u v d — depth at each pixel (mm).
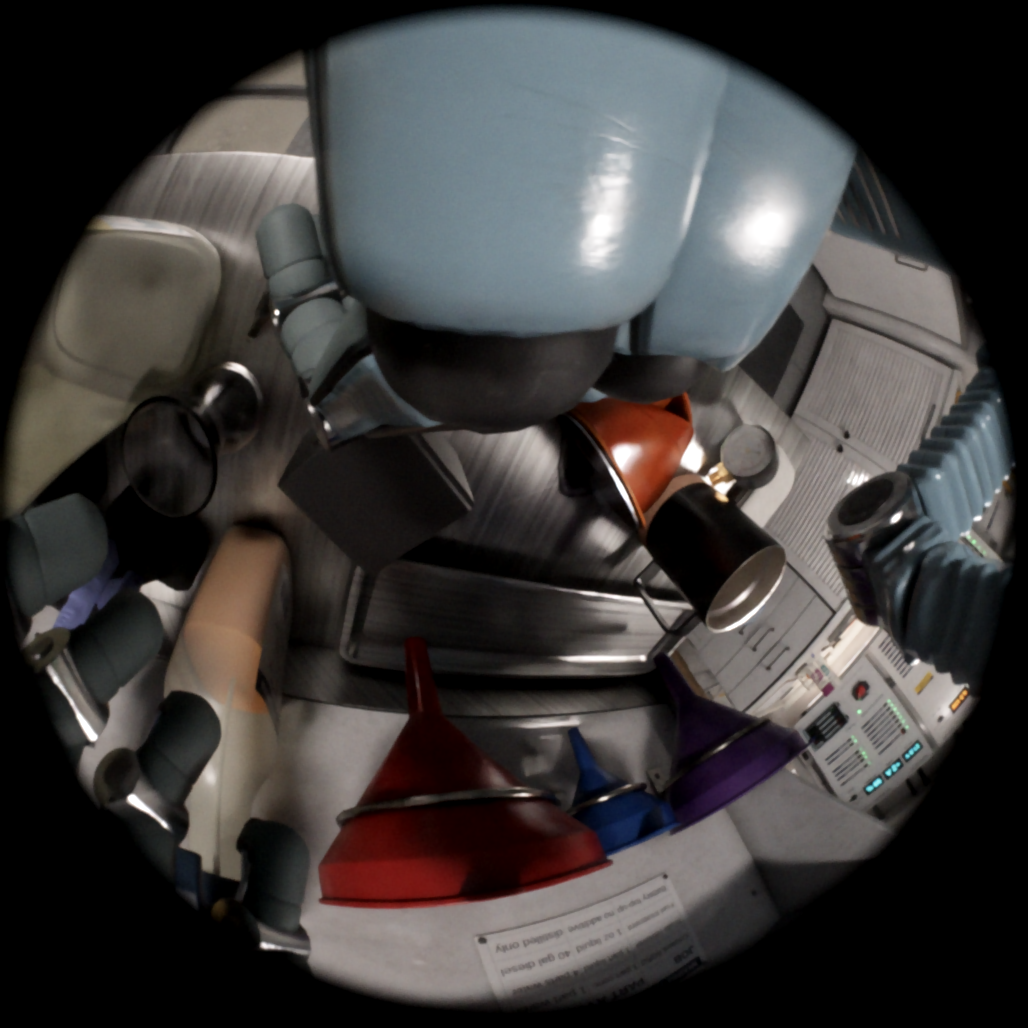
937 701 652
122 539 160
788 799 227
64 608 95
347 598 291
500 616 337
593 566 340
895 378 947
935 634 85
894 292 721
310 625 296
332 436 57
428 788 136
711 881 194
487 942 125
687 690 326
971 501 116
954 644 69
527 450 263
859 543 173
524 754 303
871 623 178
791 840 193
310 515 131
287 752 209
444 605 314
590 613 369
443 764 155
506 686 371
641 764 331
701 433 294
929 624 90
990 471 100
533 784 276
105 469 167
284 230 51
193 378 171
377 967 83
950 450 128
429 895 78
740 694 1434
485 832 109
